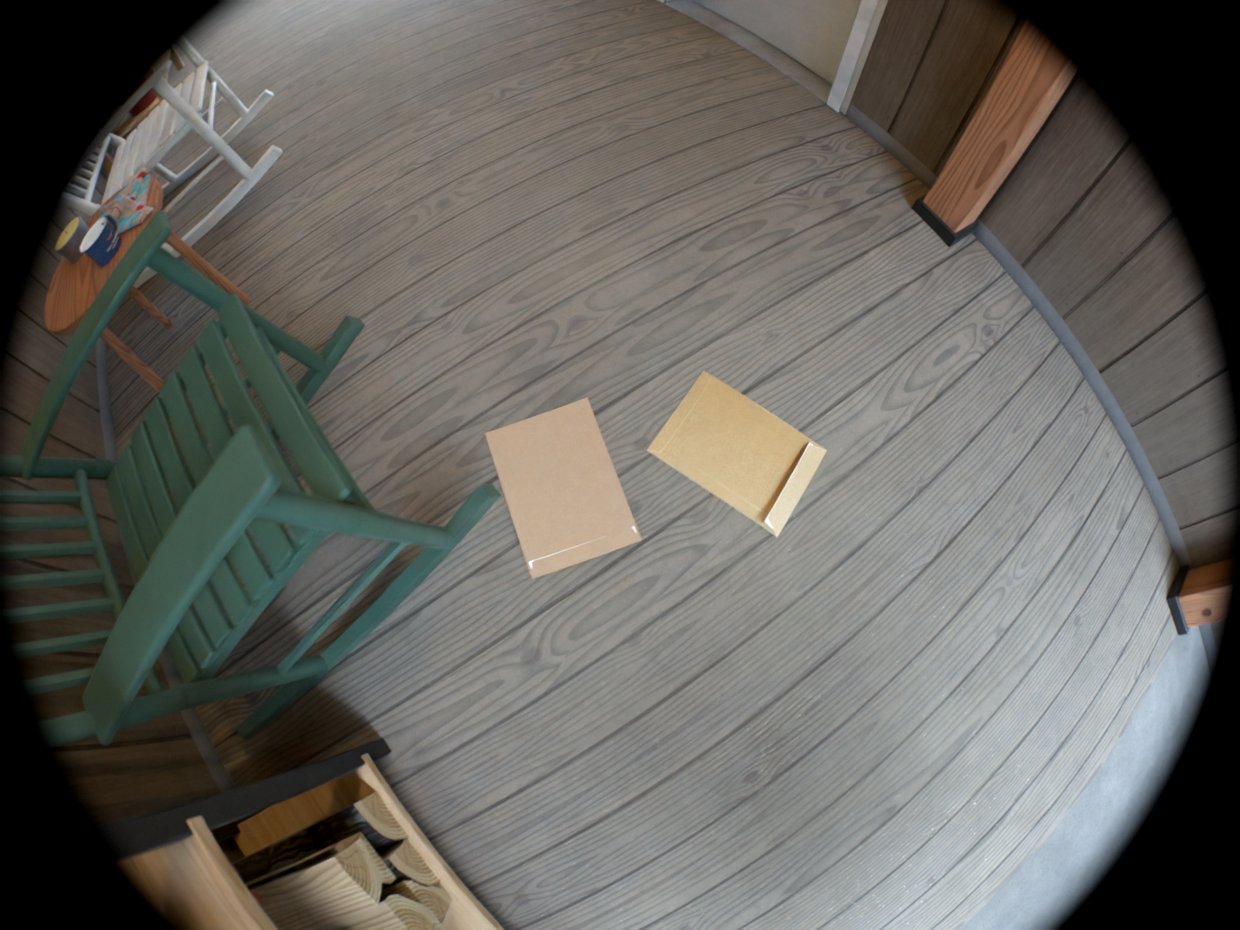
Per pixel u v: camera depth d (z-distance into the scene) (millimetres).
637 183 1386
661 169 1403
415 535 866
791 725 1038
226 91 1263
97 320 542
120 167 1025
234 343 744
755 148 1440
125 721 505
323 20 1809
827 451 1189
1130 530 1141
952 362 1258
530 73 1546
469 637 1083
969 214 1235
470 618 1093
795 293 1295
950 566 1122
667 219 1350
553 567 1118
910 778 997
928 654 1071
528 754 1023
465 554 1126
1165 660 1028
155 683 600
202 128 1023
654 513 1151
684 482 1168
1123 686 1019
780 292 1295
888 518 1151
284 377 843
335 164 1438
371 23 1742
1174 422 968
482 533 1138
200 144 1550
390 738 1023
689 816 990
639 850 969
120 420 1209
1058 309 1235
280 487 540
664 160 1414
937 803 976
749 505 1154
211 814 429
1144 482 1176
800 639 1085
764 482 1167
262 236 1365
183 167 1513
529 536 1132
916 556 1128
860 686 1057
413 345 1250
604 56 1577
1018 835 931
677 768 1018
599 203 1364
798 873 946
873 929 890
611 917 923
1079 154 839
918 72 1124
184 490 720
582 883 947
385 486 1162
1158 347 926
